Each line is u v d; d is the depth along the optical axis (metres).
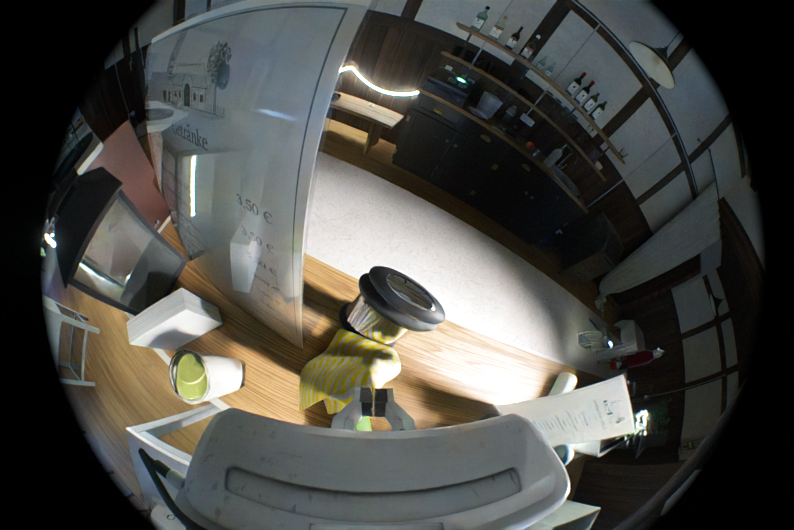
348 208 0.494
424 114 1.440
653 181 1.077
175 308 0.168
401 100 1.727
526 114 1.405
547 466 0.052
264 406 0.252
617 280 2.159
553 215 1.772
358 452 0.073
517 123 1.533
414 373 0.372
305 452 0.066
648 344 2.070
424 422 0.331
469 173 1.794
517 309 0.547
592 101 0.895
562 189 1.486
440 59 1.257
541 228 1.971
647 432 0.847
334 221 0.465
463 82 1.206
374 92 1.706
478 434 0.086
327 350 0.320
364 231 0.481
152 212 0.544
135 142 0.265
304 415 0.271
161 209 0.605
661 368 1.524
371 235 0.483
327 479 0.055
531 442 0.072
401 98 1.707
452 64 1.269
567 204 1.577
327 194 0.491
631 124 0.861
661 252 1.378
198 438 0.532
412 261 0.491
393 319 0.203
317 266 0.398
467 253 0.566
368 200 0.527
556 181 1.435
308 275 0.384
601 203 1.721
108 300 0.086
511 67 1.101
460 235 0.588
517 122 1.525
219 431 0.057
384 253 0.474
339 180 0.524
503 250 0.634
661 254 1.385
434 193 2.045
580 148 1.369
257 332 0.303
